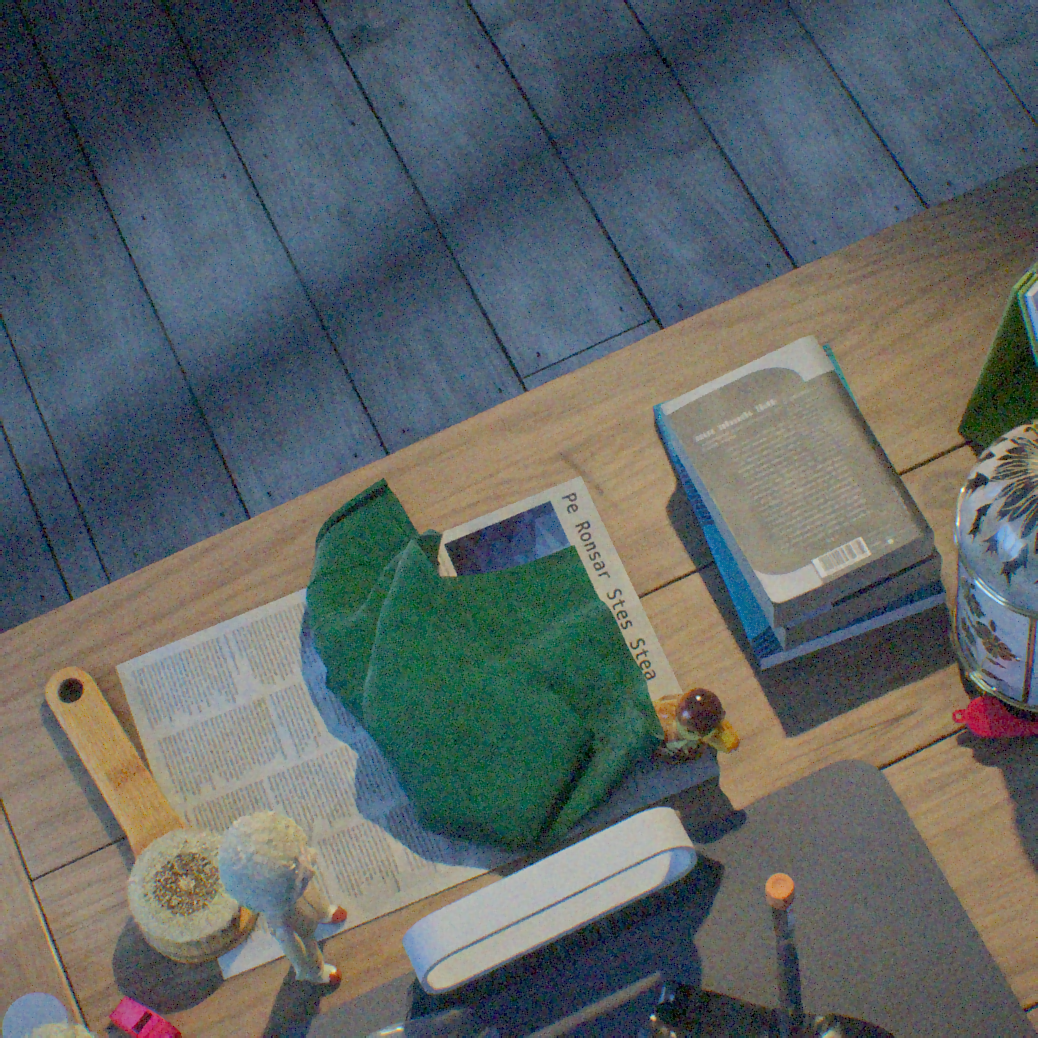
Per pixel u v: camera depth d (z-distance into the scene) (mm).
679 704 1579
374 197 2815
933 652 1647
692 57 2850
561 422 1767
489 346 2702
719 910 1580
